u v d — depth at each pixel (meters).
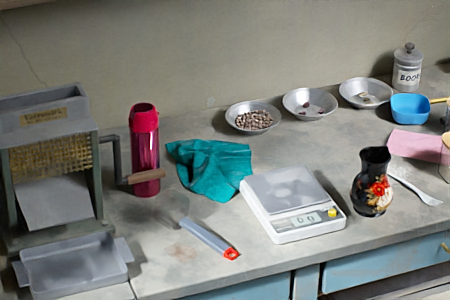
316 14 2.685
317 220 2.294
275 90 2.774
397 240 2.334
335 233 2.313
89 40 2.486
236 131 2.637
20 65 2.454
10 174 2.157
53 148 2.187
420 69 2.778
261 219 2.318
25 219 2.204
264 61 2.709
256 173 2.492
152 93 2.637
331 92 2.794
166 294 2.165
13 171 2.151
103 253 2.245
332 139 2.613
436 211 2.380
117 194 2.419
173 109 2.688
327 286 2.374
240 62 2.683
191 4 2.534
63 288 2.117
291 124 2.666
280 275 2.297
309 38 2.720
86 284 2.134
